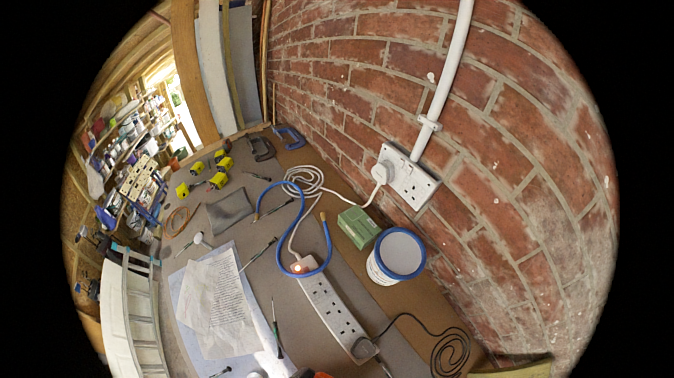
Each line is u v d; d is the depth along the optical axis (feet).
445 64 0.430
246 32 1.469
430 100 0.682
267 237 1.454
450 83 0.489
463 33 0.235
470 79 0.417
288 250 1.406
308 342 0.979
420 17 0.331
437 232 1.096
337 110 1.430
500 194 0.570
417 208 1.043
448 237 1.016
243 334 0.921
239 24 1.197
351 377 0.824
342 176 1.983
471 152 0.638
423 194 0.946
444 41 0.366
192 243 1.289
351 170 1.750
